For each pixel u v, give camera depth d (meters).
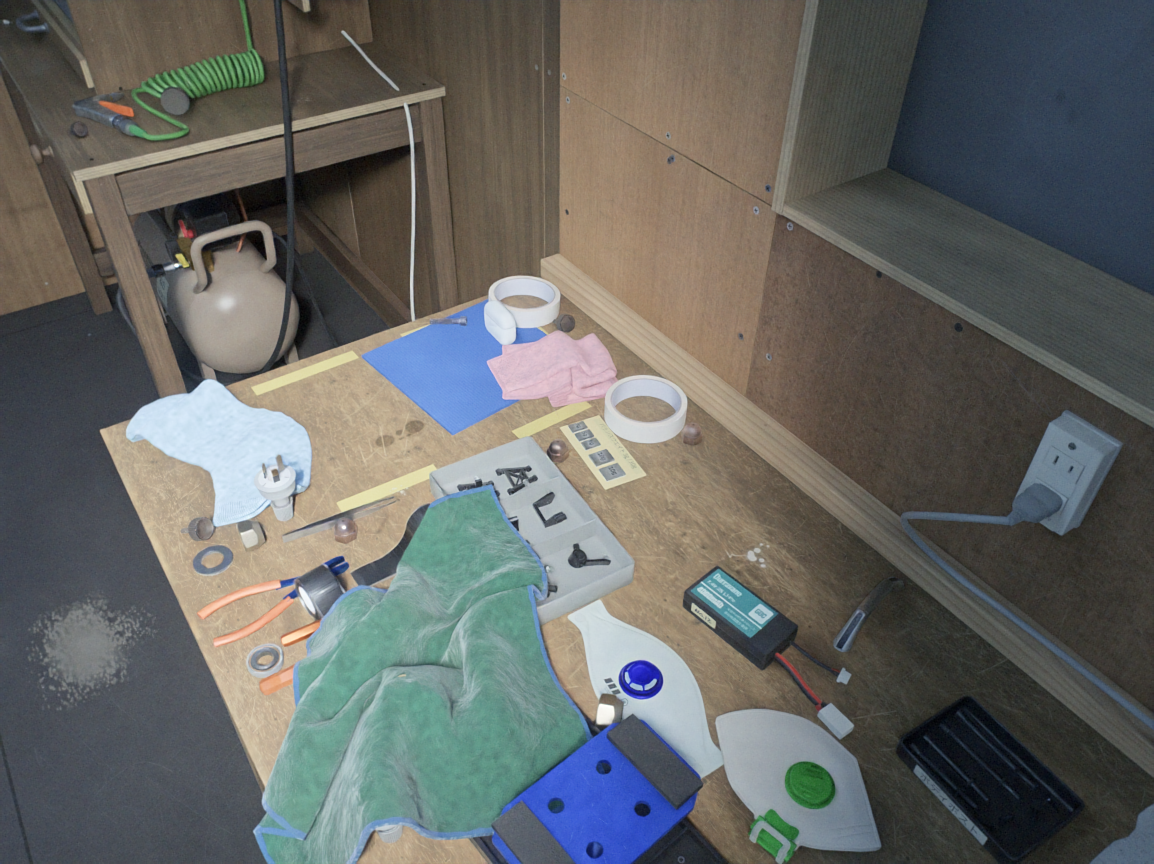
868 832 0.698
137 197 1.520
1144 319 0.748
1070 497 0.720
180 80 1.605
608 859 0.612
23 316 2.530
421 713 0.709
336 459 1.009
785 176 0.871
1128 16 0.713
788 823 0.701
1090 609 0.772
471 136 1.703
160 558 0.900
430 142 1.765
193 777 1.537
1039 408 0.741
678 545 0.923
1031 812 0.717
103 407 2.246
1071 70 0.764
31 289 2.534
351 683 0.744
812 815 0.705
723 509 0.961
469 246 1.888
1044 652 0.798
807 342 0.938
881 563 0.909
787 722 0.768
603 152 1.112
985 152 0.855
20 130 2.309
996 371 0.762
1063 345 0.719
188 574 0.886
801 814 0.705
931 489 0.871
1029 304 0.762
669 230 1.061
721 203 0.969
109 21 1.597
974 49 0.827
